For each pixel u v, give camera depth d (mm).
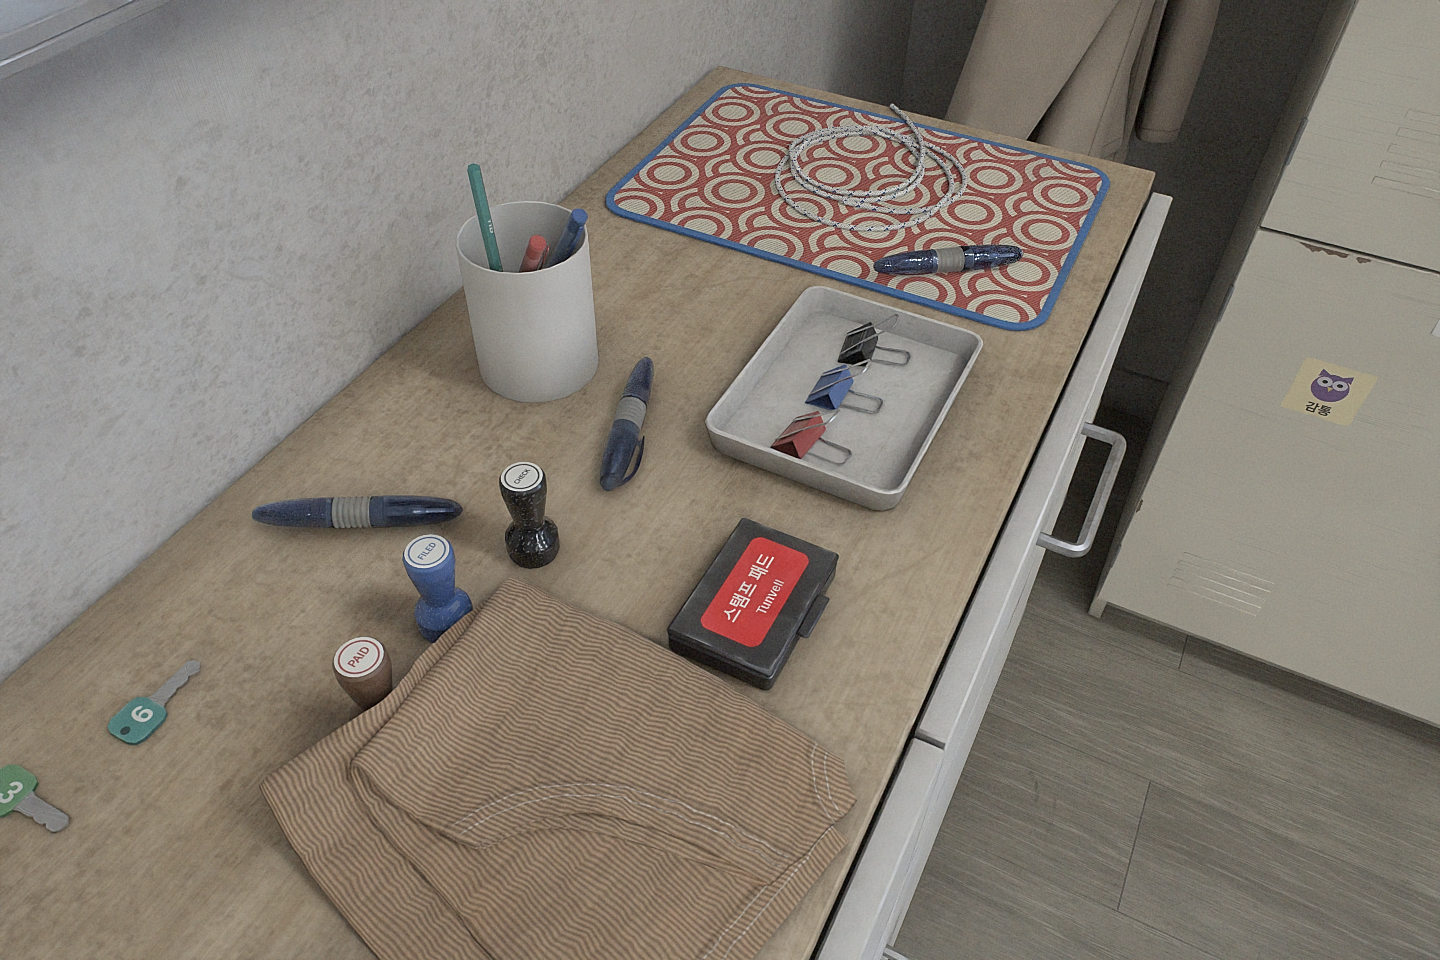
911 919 1229
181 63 524
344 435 675
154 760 516
